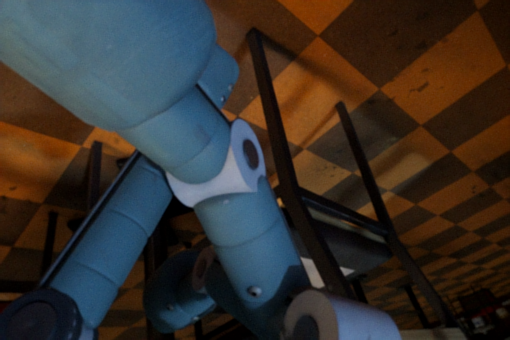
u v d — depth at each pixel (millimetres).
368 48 887
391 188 1543
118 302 1862
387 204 1668
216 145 50
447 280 3432
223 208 56
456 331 616
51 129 854
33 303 61
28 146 879
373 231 759
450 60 990
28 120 817
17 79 730
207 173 52
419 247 2339
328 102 1011
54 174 981
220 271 87
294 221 511
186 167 50
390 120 1148
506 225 2416
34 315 60
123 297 1822
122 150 970
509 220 2340
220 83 107
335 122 1091
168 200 86
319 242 472
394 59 937
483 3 857
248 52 813
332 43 848
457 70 1030
